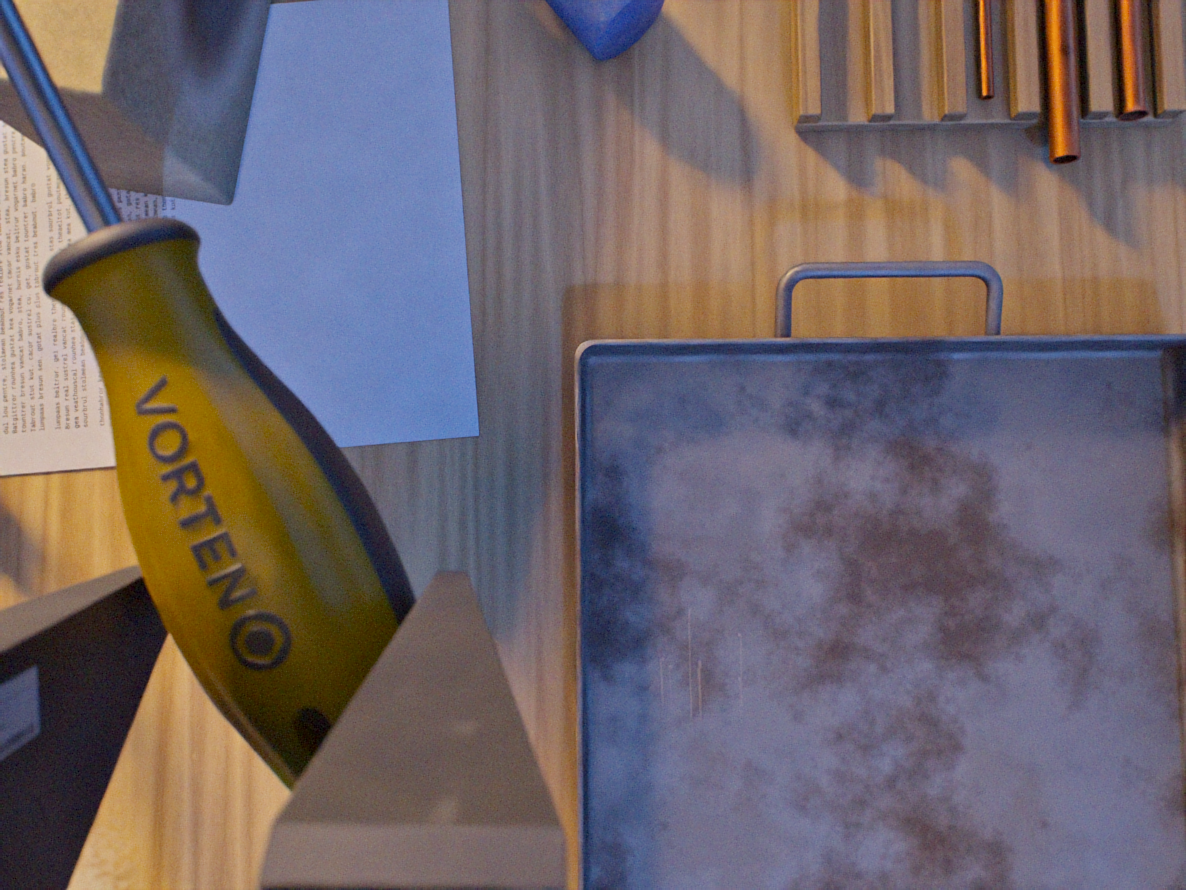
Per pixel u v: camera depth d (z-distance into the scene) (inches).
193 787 16.95
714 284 17.51
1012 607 16.90
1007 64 17.39
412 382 17.41
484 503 17.27
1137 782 16.65
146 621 6.46
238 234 17.66
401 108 17.80
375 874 3.13
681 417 17.22
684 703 16.84
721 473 17.14
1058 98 16.88
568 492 17.26
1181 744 16.69
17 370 17.52
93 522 17.33
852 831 16.65
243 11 16.81
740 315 17.46
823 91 17.39
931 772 16.71
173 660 17.12
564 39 17.89
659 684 16.87
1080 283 17.43
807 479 17.11
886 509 17.05
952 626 16.89
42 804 5.26
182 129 15.39
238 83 17.07
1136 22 17.04
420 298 17.53
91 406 17.45
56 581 17.26
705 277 17.52
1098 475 17.05
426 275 17.56
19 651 5.02
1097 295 17.41
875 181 17.62
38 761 5.21
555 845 3.21
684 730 16.81
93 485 17.38
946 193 17.59
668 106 17.77
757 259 17.54
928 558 16.98
